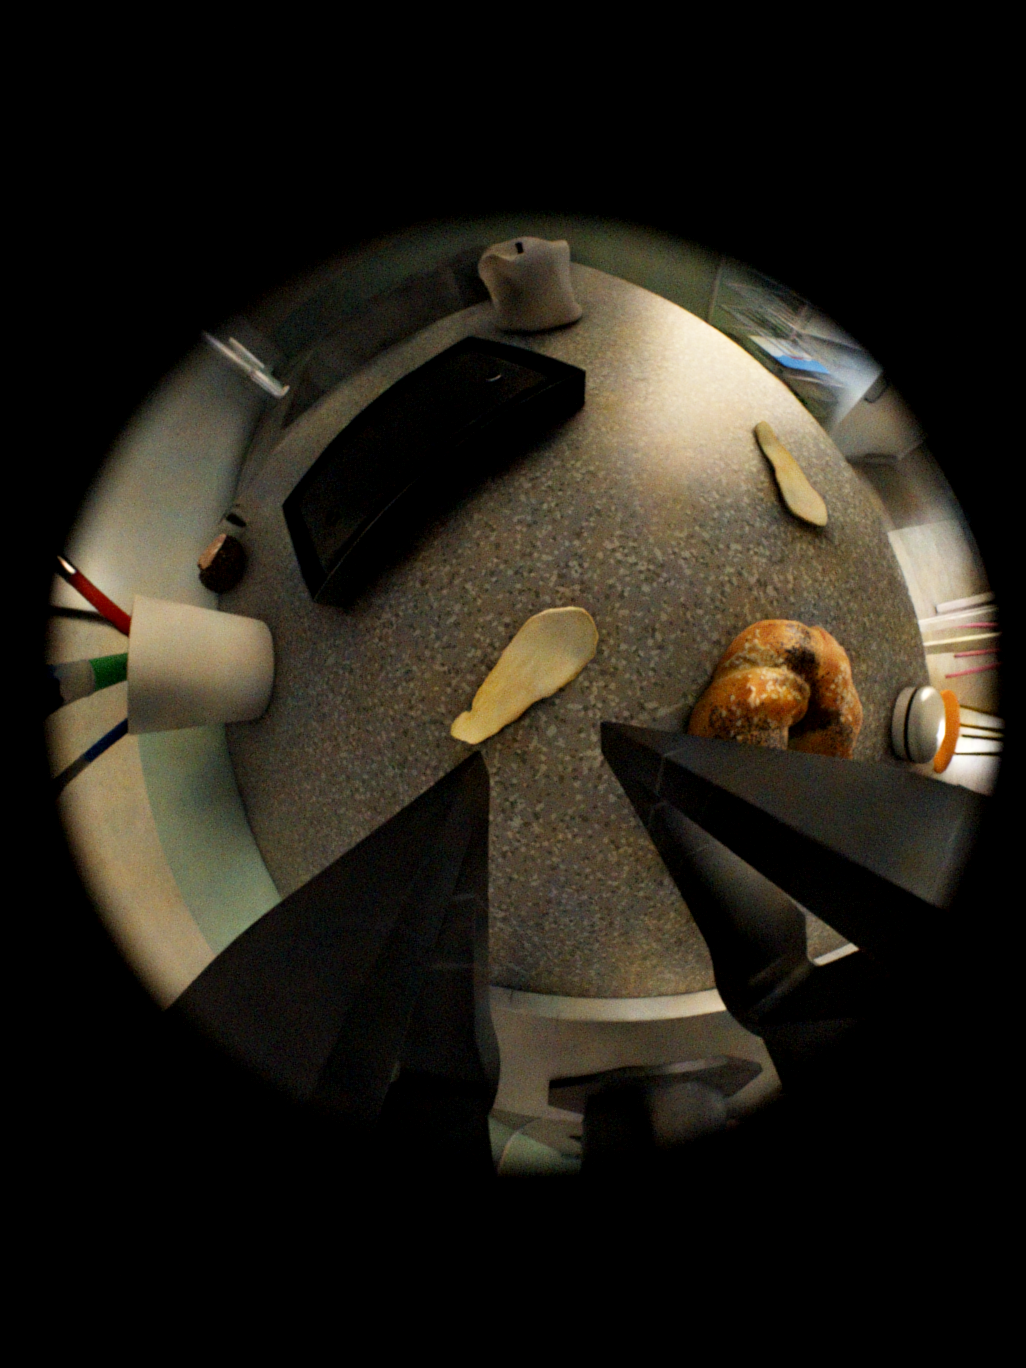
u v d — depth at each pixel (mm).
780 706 67
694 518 97
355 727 138
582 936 111
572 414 108
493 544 119
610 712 108
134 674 55
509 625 117
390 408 108
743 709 72
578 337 103
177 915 74
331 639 143
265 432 205
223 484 188
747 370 75
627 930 105
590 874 110
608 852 108
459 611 123
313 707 148
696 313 289
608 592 108
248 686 136
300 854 161
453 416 98
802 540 83
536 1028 99
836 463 68
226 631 118
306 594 150
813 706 68
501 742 119
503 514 117
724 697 78
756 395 78
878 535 64
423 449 101
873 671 73
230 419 165
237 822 178
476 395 95
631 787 58
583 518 109
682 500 98
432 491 112
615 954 106
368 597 136
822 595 82
